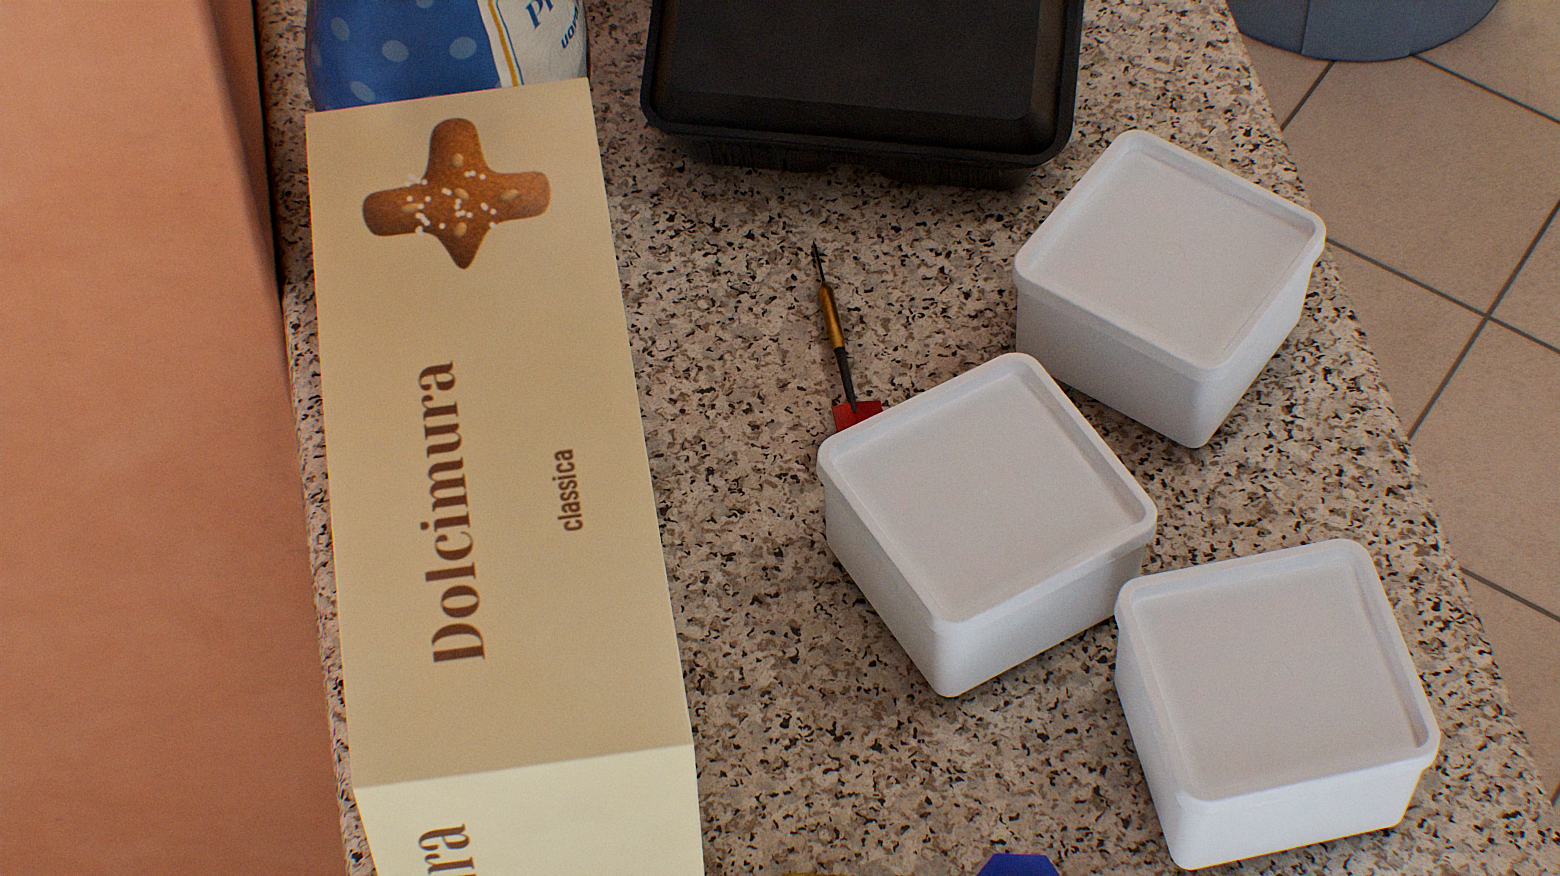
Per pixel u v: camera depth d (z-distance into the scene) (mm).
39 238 1337
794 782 1226
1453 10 2997
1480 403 2734
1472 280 2832
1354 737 1159
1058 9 1397
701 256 1414
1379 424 1342
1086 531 1227
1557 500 2659
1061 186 1440
